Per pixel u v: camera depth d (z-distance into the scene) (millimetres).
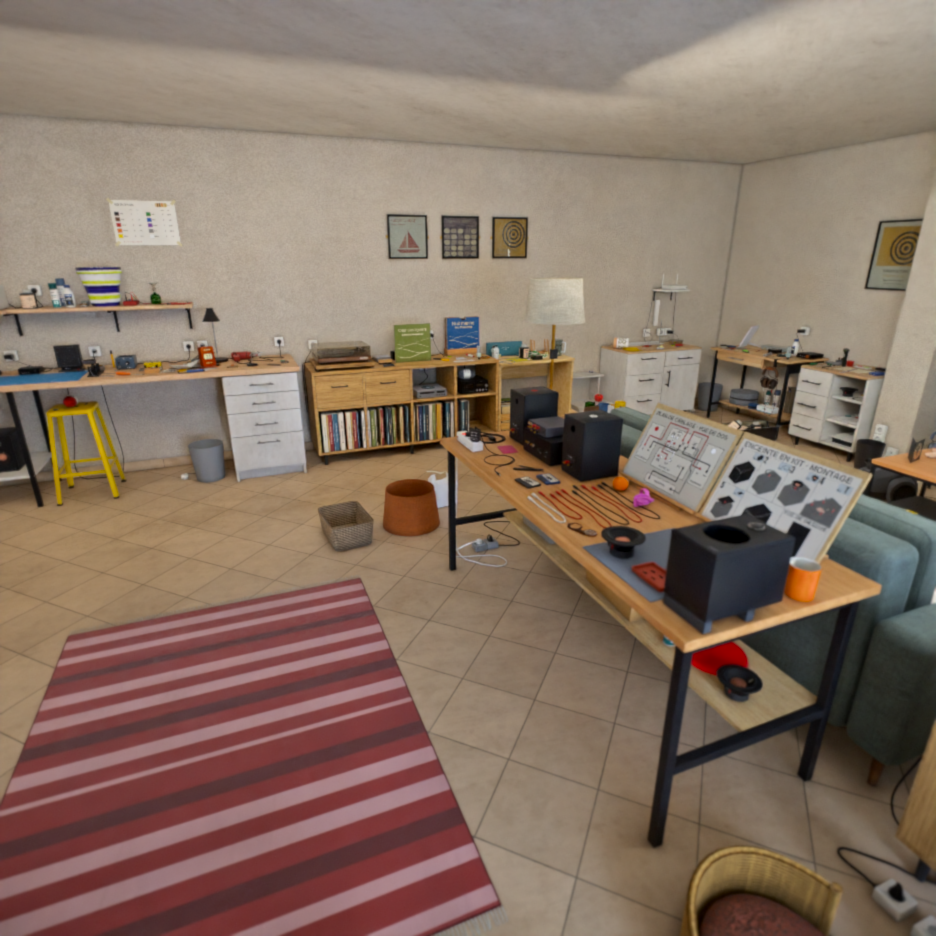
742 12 2204
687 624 1469
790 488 1789
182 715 2181
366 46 2549
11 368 4174
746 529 1475
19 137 3792
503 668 2431
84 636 2636
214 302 4521
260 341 4736
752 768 1954
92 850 1686
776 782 1902
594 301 5768
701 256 6069
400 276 4986
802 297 5478
